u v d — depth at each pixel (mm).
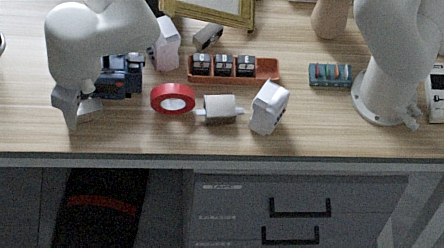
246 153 1650
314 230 2135
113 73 1564
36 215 2408
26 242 2372
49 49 1338
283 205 2013
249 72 1693
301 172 1927
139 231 2461
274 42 1763
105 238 2362
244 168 1722
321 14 1723
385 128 1746
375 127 1741
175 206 2516
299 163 1730
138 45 1366
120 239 2389
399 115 1726
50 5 1673
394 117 1734
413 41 1425
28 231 2385
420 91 1801
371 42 1443
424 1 1499
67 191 2438
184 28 1725
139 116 1626
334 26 1742
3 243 2356
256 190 1929
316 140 1697
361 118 1741
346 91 1758
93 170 2439
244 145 1655
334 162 1714
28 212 2406
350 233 2203
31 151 1549
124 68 1569
